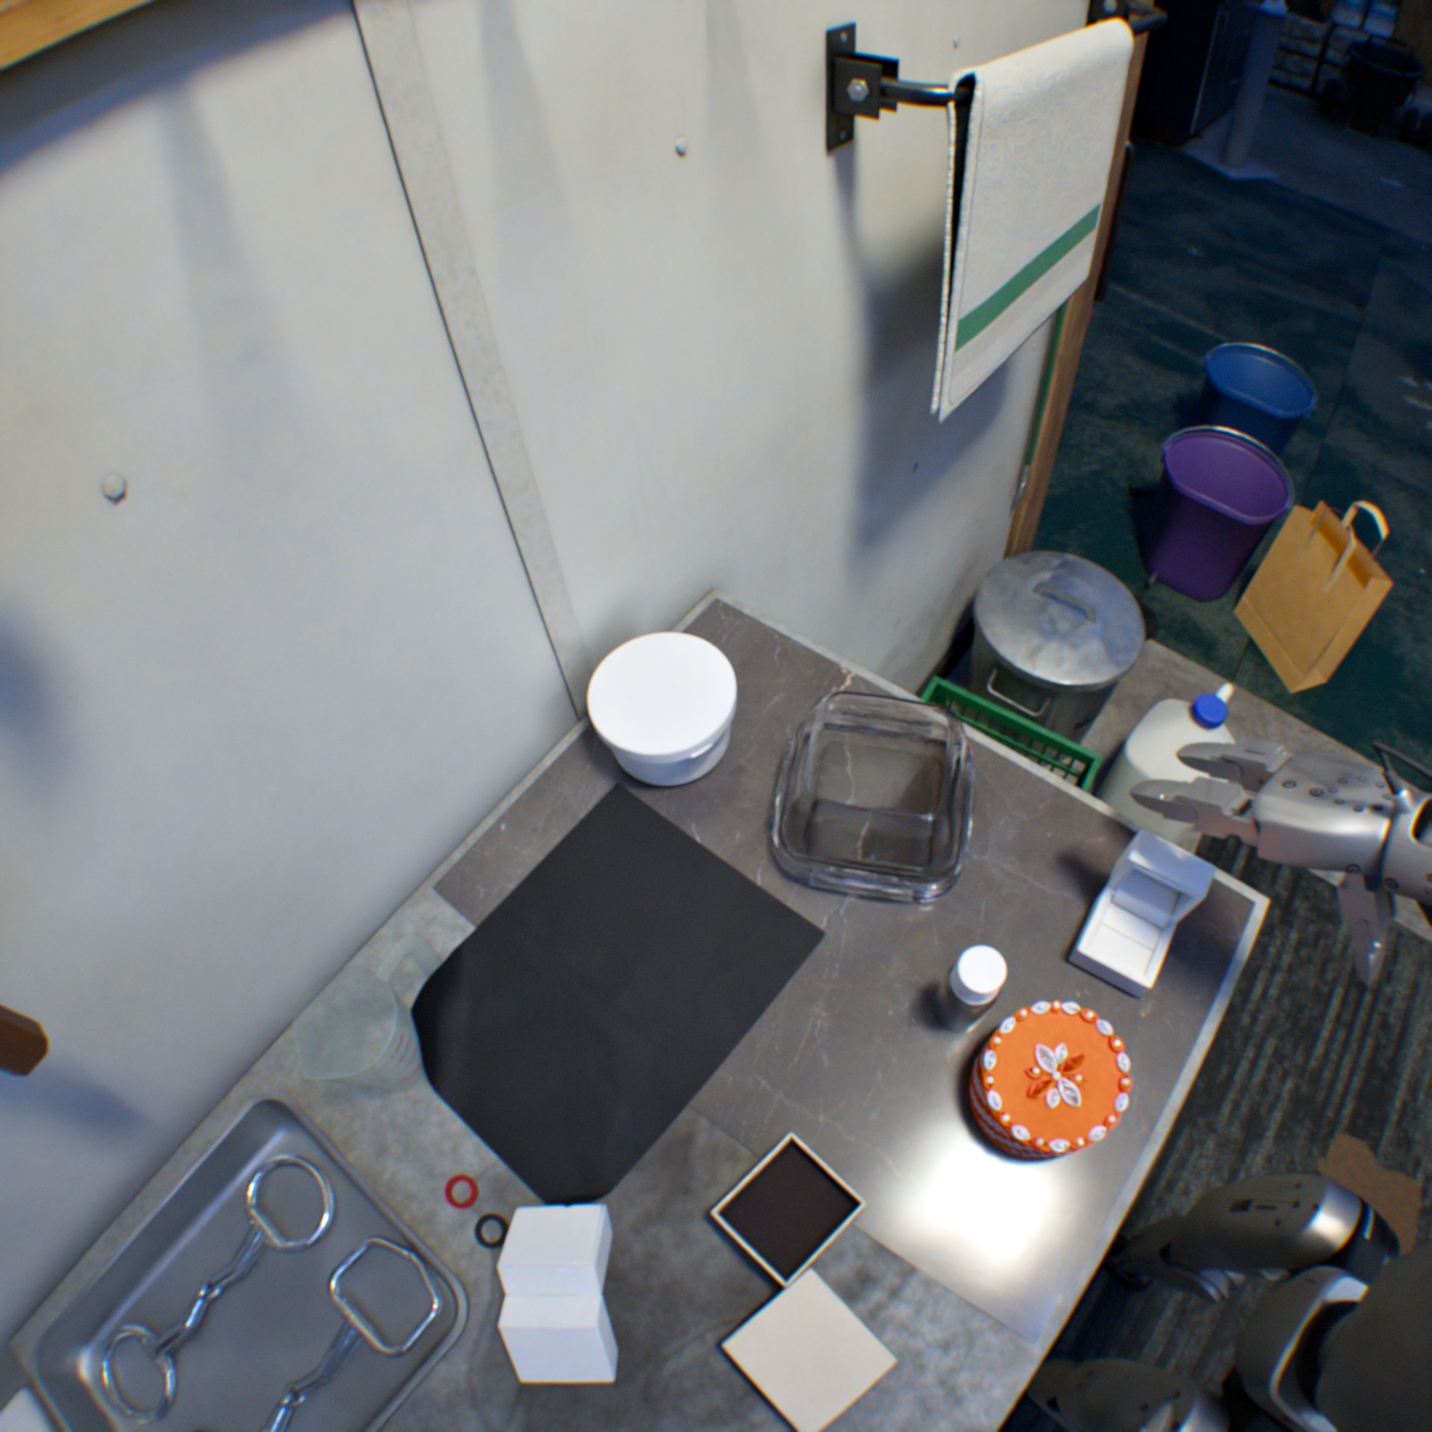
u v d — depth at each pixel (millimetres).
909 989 601
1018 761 708
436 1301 475
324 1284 487
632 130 460
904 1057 572
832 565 1054
